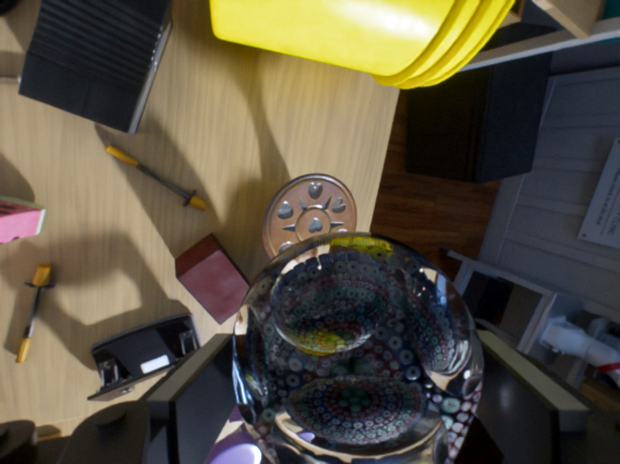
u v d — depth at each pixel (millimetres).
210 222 320
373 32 202
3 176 235
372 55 225
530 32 1082
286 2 181
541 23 1312
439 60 228
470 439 2894
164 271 312
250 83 300
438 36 205
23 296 263
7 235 213
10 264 253
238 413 416
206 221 318
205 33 270
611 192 1457
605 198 1476
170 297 323
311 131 344
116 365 303
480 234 2014
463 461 2965
